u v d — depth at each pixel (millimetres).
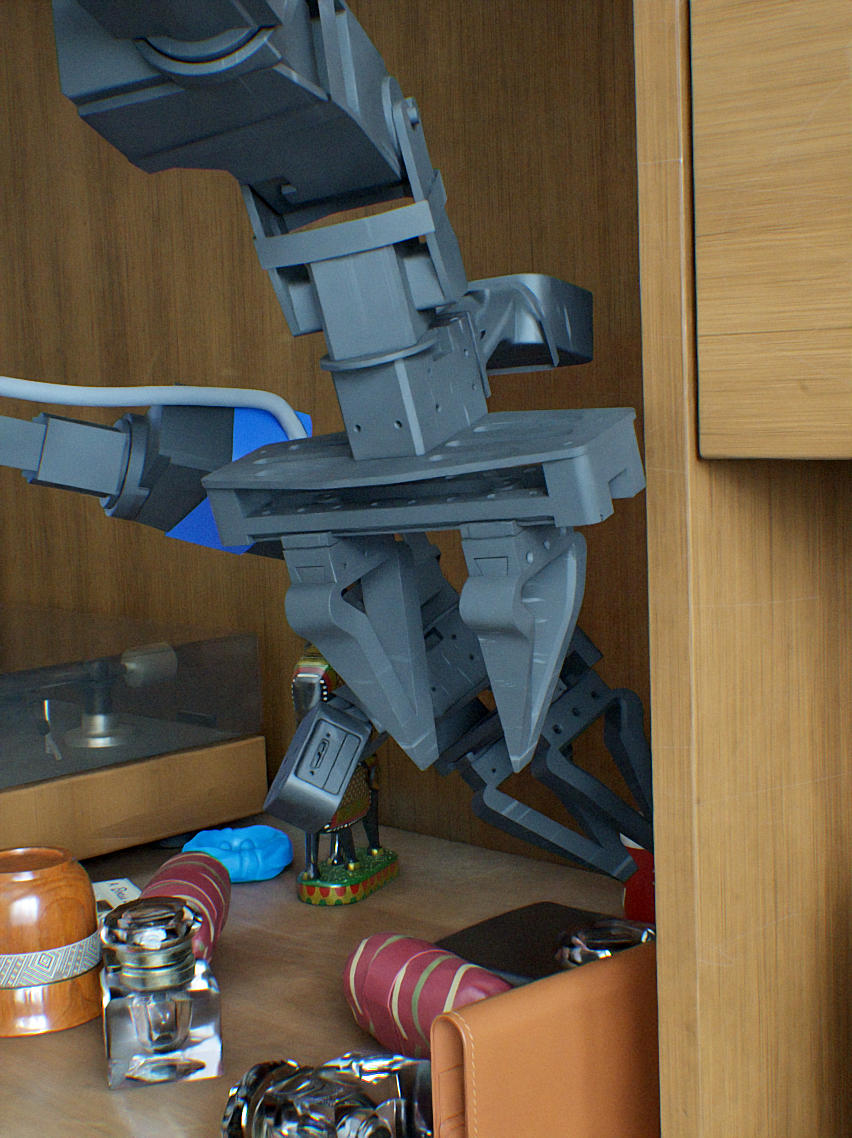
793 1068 605
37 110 1401
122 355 1352
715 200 530
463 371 579
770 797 587
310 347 1196
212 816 1134
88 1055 798
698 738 557
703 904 563
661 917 572
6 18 1419
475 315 610
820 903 612
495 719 768
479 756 818
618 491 546
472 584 551
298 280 564
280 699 1258
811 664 601
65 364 1409
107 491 739
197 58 441
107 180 1343
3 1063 793
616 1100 646
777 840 591
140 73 453
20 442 726
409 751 607
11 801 1027
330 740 743
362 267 544
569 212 1022
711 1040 570
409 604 615
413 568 620
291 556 590
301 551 587
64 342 1407
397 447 560
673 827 565
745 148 520
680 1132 576
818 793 608
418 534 779
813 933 610
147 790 1096
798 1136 610
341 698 770
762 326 523
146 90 458
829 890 616
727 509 562
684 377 544
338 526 577
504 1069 607
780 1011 598
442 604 785
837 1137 628
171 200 1289
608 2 987
